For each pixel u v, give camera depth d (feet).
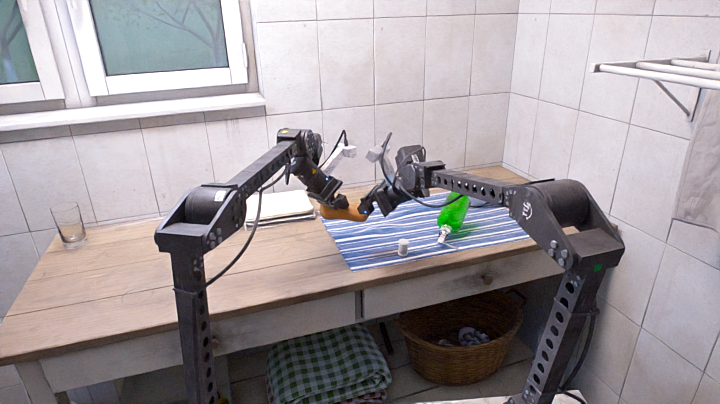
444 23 5.287
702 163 3.234
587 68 4.654
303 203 5.009
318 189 3.673
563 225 1.950
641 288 4.422
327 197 3.630
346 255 4.123
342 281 3.743
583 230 1.995
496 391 5.368
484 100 5.862
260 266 3.998
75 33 4.507
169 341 3.463
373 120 5.471
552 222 1.824
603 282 4.884
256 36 4.831
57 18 4.468
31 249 4.765
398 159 3.516
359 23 4.973
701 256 3.786
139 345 3.393
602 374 5.090
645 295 4.388
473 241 4.296
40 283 3.830
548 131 5.357
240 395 5.427
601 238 1.836
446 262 3.970
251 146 5.112
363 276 3.804
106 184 4.763
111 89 4.806
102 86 4.767
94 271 3.991
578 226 2.022
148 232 4.677
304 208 4.869
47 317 3.390
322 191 3.623
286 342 5.410
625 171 4.402
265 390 5.490
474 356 5.168
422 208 4.918
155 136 4.740
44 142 4.422
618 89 4.335
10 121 4.336
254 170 2.669
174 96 5.103
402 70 5.344
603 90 4.505
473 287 4.292
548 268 4.534
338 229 4.609
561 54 4.970
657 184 4.089
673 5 3.686
